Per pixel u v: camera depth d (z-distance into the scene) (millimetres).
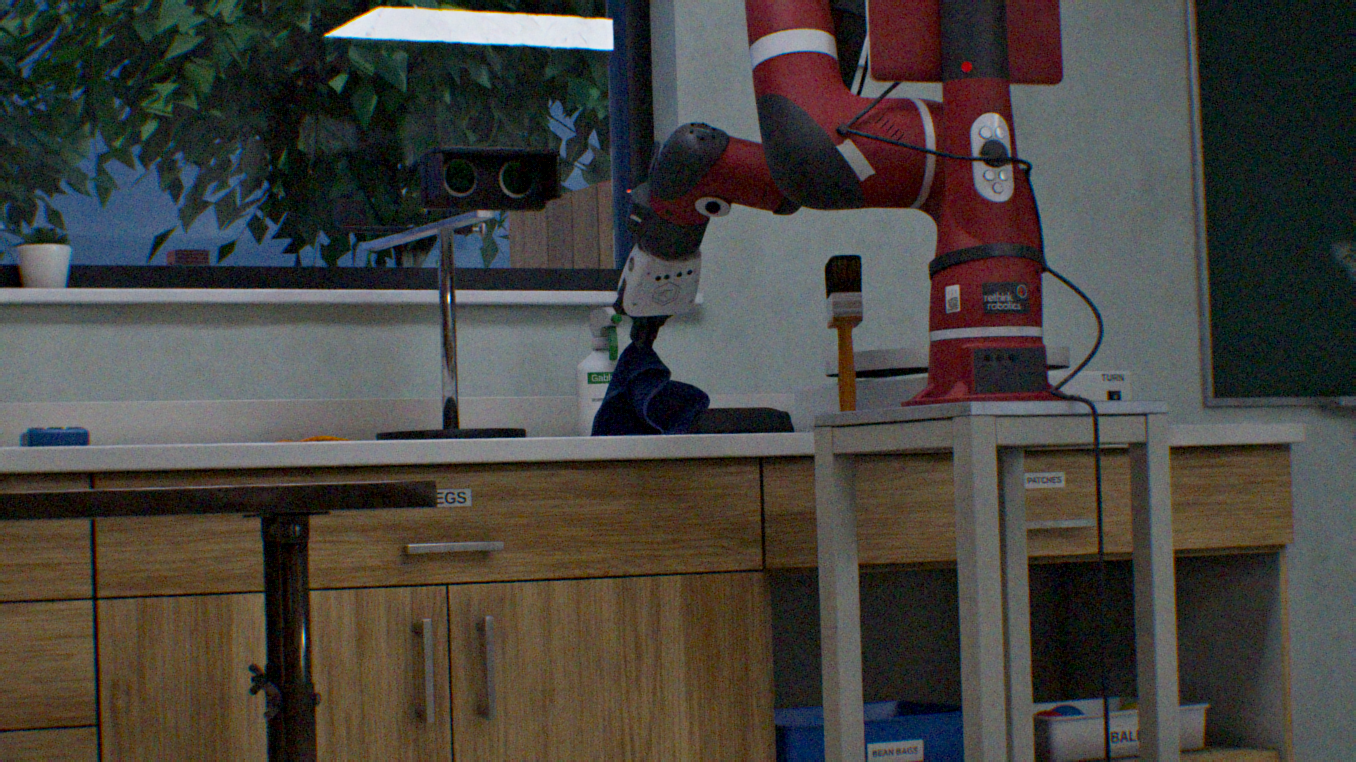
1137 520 3214
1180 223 4684
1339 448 4818
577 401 4014
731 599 3570
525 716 3428
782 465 3616
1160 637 3193
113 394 3819
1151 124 4668
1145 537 3203
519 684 3427
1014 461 3432
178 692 3226
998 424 3077
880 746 3771
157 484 3229
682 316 4235
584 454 3453
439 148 3446
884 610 4357
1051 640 4499
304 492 2459
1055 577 4510
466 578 3403
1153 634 3191
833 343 4355
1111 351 4601
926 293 4440
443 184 3445
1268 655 4033
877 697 4342
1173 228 4676
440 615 3384
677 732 3523
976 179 3229
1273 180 4769
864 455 3674
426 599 3377
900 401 3821
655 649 3516
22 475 3155
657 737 3510
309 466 3289
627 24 4316
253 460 3254
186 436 3844
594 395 3996
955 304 3216
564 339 4142
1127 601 4350
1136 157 4649
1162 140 4676
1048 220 4558
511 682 3422
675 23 4259
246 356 3912
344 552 3331
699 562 3552
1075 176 4588
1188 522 3914
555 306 4138
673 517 3538
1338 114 4847
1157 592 3194
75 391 3794
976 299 3205
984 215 3222
